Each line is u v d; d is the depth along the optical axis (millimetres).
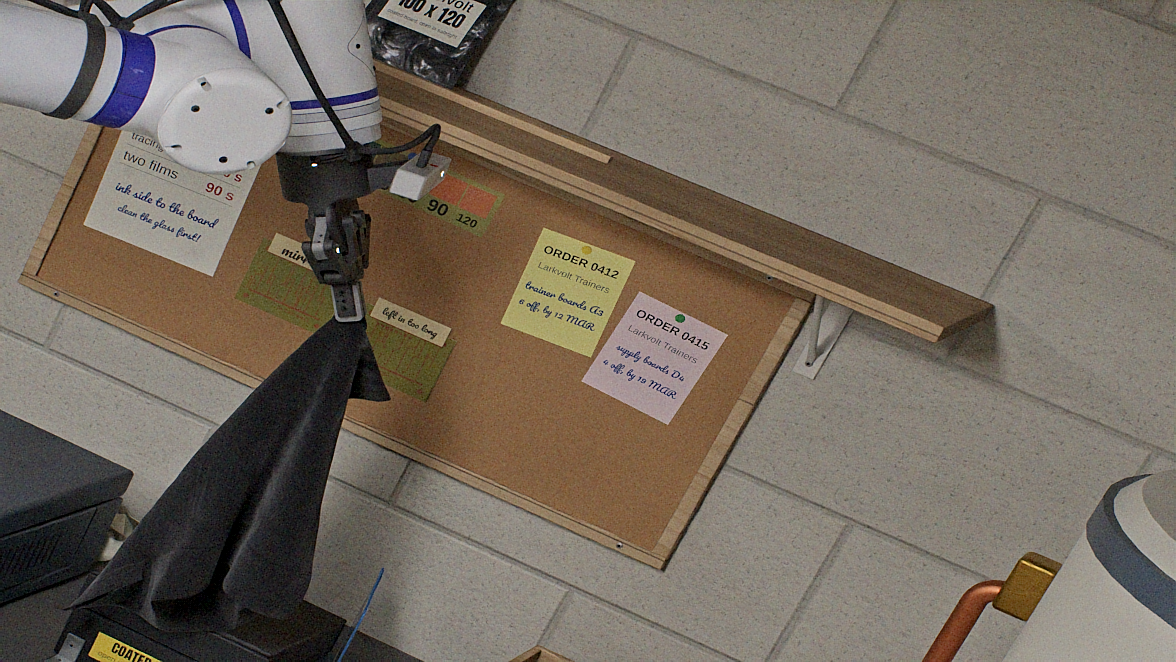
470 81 2676
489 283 2697
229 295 2798
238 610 2417
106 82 2051
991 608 2594
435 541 2782
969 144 2519
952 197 2534
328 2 2230
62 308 2881
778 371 2623
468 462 2741
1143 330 2496
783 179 2586
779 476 2643
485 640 2784
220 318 2807
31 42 2020
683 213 2472
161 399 2861
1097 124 2476
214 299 2805
